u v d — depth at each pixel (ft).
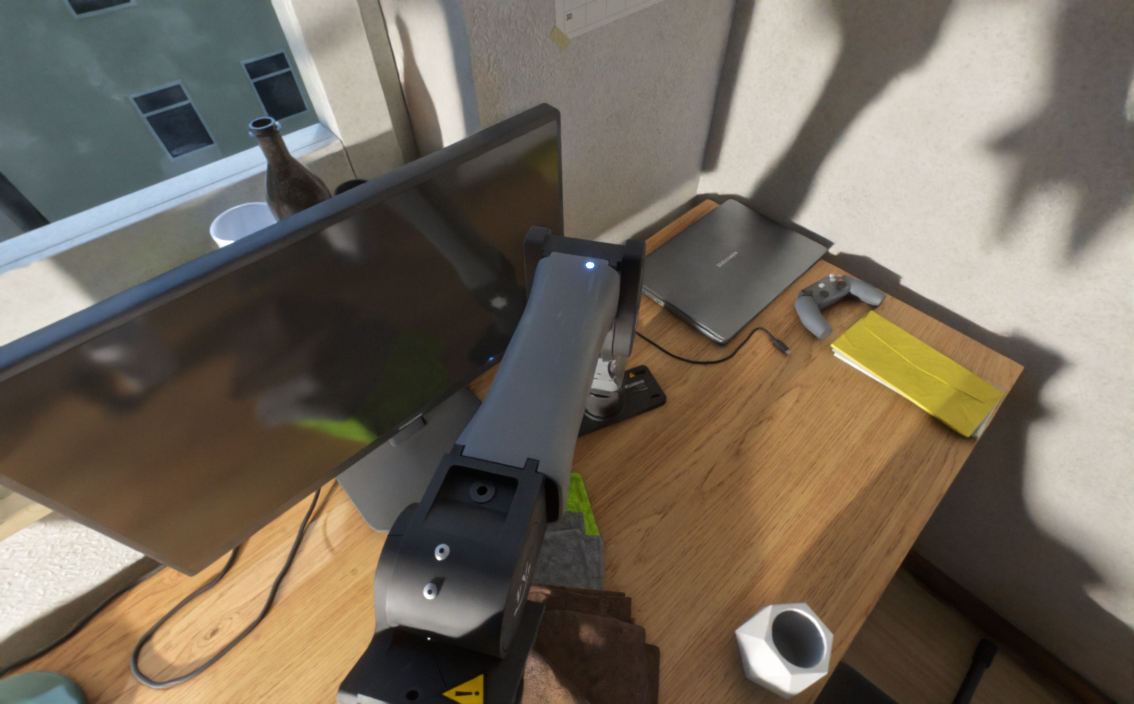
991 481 3.407
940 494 2.310
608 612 1.903
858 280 3.028
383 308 1.715
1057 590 3.484
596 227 3.257
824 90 2.858
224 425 1.541
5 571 1.869
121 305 1.192
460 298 1.953
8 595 1.928
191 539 1.702
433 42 2.133
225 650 1.937
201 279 1.260
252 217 2.232
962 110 2.450
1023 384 2.922
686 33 2.805
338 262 1.498
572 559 1.996
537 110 1.756
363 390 1.869
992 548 3.693
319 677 1.895
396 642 0.759
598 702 1.734
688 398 2.647
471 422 0.884
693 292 3.022
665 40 2.720
